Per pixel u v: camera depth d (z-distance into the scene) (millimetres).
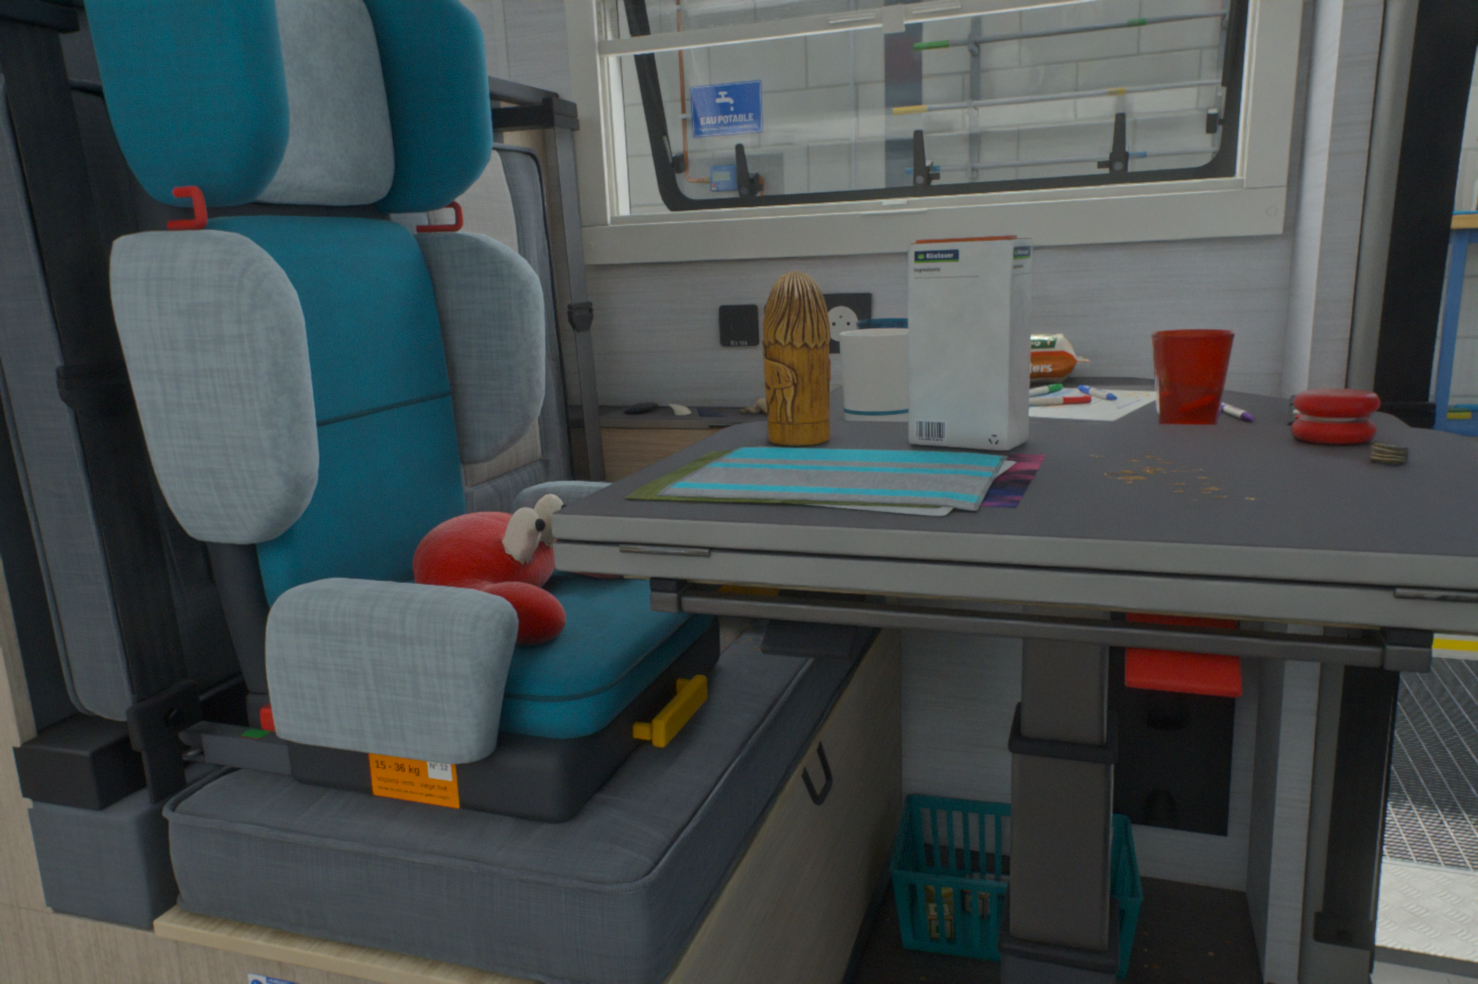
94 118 833
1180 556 567
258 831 807
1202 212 1319
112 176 839
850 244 1468
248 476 757
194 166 762
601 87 1560
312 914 811
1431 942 1412
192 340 741
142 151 768
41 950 913
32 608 881
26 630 877
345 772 822
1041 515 631
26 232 788
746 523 646
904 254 1480
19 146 741
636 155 5071
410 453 985
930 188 1663
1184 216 1326
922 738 1636
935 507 650
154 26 735
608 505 703
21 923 914
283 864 808
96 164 828
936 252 818
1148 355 1407
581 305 1484
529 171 1424
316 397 873
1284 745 1270
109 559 804
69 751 848
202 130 743
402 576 987
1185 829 1495
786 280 864
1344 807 1224
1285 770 1276
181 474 777
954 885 1377
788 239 1494
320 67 892
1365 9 1085
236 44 721
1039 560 592
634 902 717
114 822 849
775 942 1038
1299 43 1277
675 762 868
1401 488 659
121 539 813
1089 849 965
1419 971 1341
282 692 788
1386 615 542
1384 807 1275
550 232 1639
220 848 827
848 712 1299
